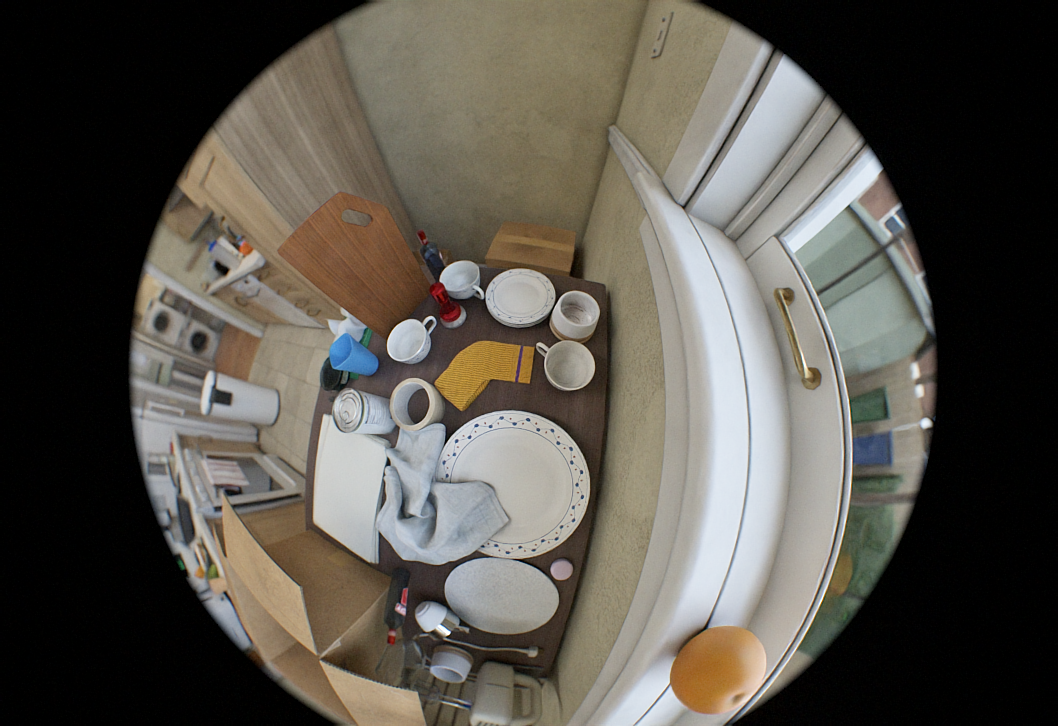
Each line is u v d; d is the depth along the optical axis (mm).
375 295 299
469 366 375
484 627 218
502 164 608
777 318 120
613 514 276
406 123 368
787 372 108
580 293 370
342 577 175
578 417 367
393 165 546
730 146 72
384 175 564
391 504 297
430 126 407
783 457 88
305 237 132
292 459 876
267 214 192
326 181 322
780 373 110
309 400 1029
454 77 229
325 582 139
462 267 407
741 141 60
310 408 1013
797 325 96
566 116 387
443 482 292
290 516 471
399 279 329
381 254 261
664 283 217
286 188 199
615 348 414
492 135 478
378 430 295
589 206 767
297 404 1008
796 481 75
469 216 891
